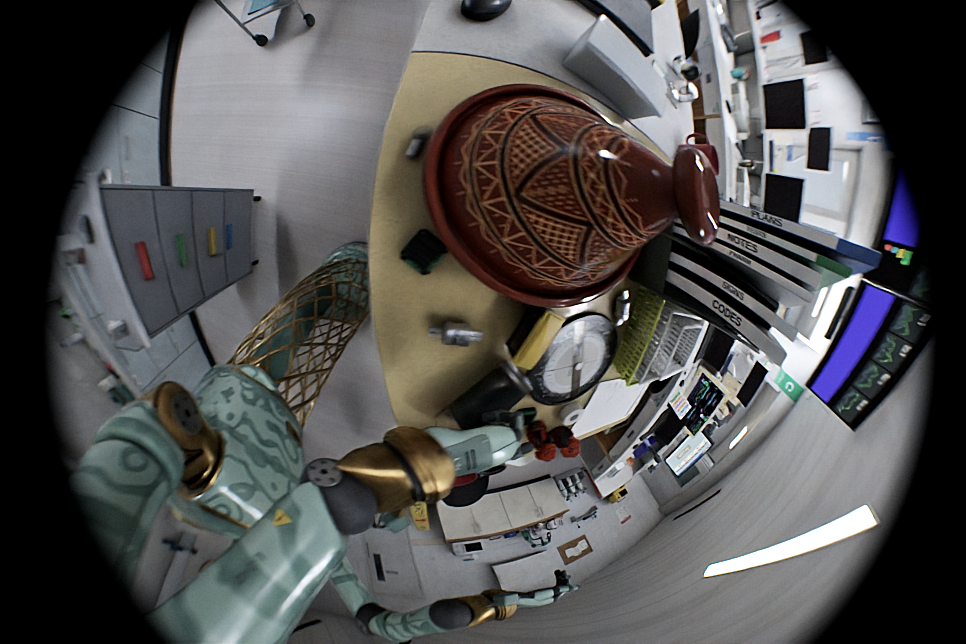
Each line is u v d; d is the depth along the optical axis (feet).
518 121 0.320
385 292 0.787
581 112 0.270
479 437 0.548
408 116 0.402
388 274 0.755
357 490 0.264
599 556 5.834
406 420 1.171
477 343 1.024
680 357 1.420
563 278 0.670
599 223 0.395
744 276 0.442
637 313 1.228
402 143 0.478
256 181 1.102
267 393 0.658
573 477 11.182
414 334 0.916
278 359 1.188
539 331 0.884
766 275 0.192
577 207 0.387
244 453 0.277
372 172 2.325
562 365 1.236
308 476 0.215
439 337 0.894
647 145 0.579
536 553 6.640
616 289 1.084
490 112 0.341
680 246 0.783
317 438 4.922
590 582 3.873
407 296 0.823
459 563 6.146
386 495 0.324
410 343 0.932
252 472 0.264
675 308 1.103
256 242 1.846
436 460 0.403
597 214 0.375
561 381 1.311
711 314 0.783
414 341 0.933
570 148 0.293
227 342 2.261
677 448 4.387
